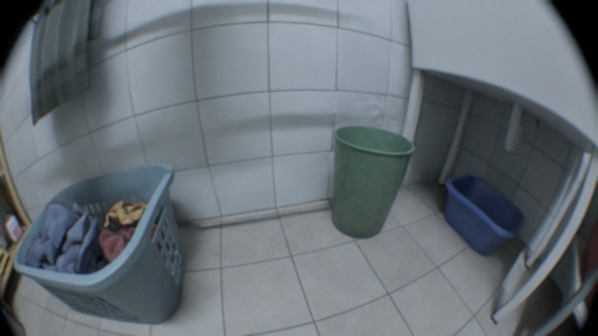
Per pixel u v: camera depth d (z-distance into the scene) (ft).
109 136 1.316
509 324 0.720
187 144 1.667
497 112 1.743
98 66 0.904
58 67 0.462
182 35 1.112
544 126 0.939
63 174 1.204
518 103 0.854
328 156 2.169
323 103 1.818
